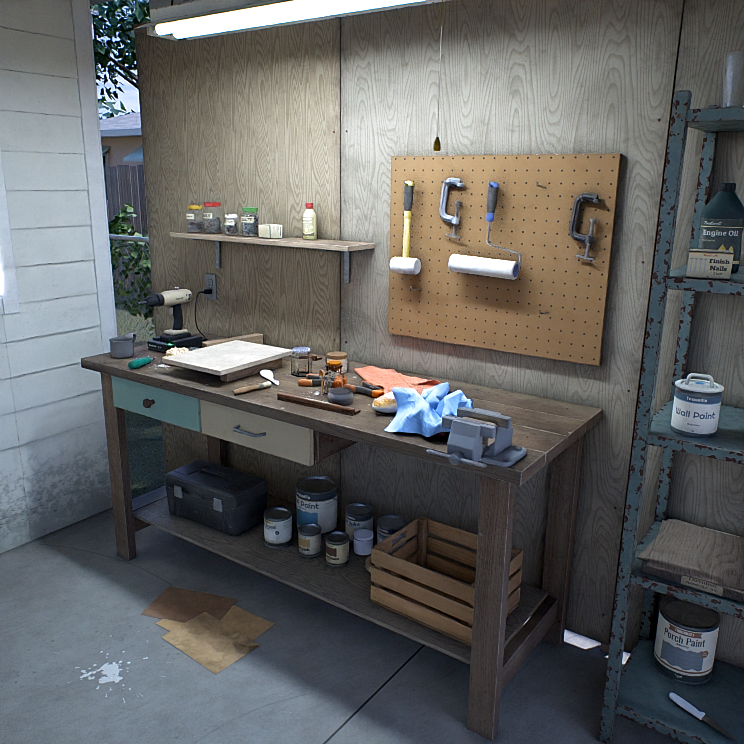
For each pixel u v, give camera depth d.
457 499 2.669
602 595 2.403
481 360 2.486
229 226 2.903
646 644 2.279
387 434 2.005
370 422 2.103
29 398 3.046
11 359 2.955
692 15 1.896
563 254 2.210
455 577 2.503
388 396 2.160
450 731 2.093
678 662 2.096
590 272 2.172
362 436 2.039
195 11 2.213
